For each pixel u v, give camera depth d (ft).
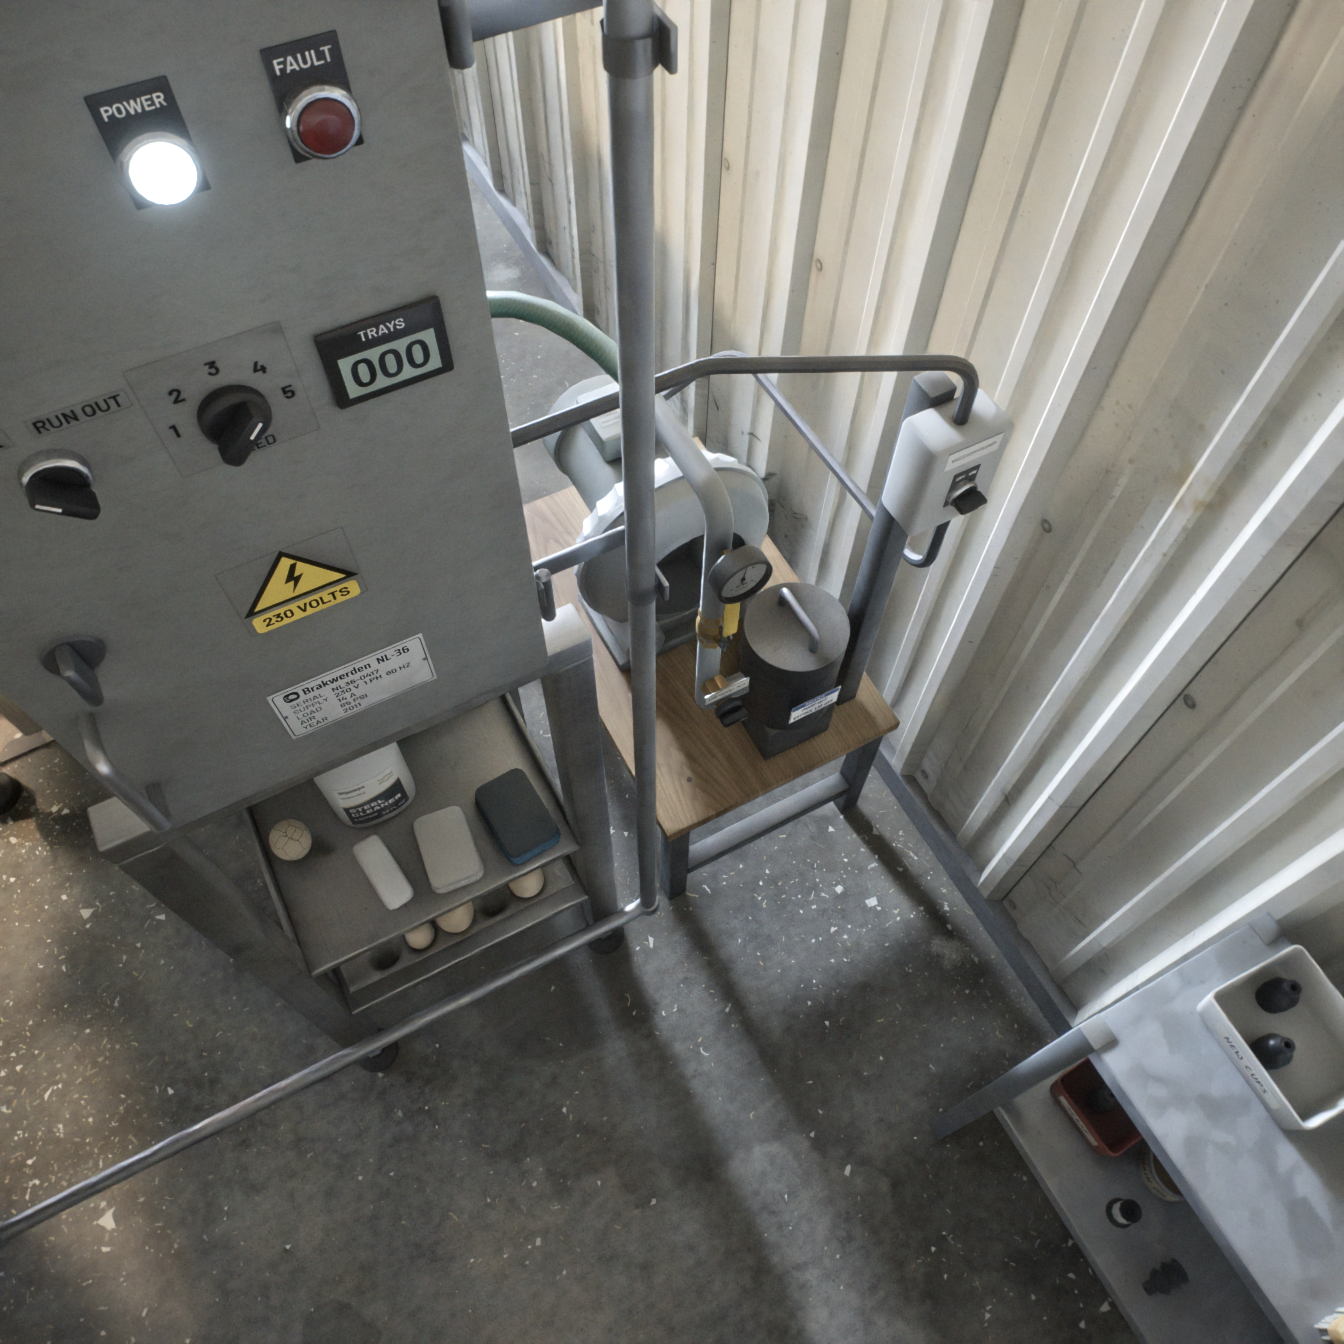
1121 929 4.365
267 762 2.576
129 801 2.204
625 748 4.787
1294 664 2.983
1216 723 3.363
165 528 1.864
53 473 1.631
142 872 2.755
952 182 3.380
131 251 1.459
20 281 1.420
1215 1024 3.129
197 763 2.445
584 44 5.568
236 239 1.517
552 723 3.363
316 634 2.287
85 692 1.948
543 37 6.024
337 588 2.201
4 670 1.943
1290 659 2.988
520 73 6.460
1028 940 5.186
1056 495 3.629
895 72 3.486
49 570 1.815
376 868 3.915
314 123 1.398
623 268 1.789
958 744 4.985
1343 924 3.241
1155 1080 3.120
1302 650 2.937
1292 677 3.016
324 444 1.887
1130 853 4.106
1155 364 3.006
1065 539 3.682
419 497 2.108
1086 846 4.369
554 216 7.090
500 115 7.221
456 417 1.988
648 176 1.650
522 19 1.555
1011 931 5.207
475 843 4.030
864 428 4.599
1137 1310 3.747
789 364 2.861
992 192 3.310
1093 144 2.872
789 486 5.525
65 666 1.903
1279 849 3.358
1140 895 4.150
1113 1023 3.198
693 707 4.893
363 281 1.668
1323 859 3.125
